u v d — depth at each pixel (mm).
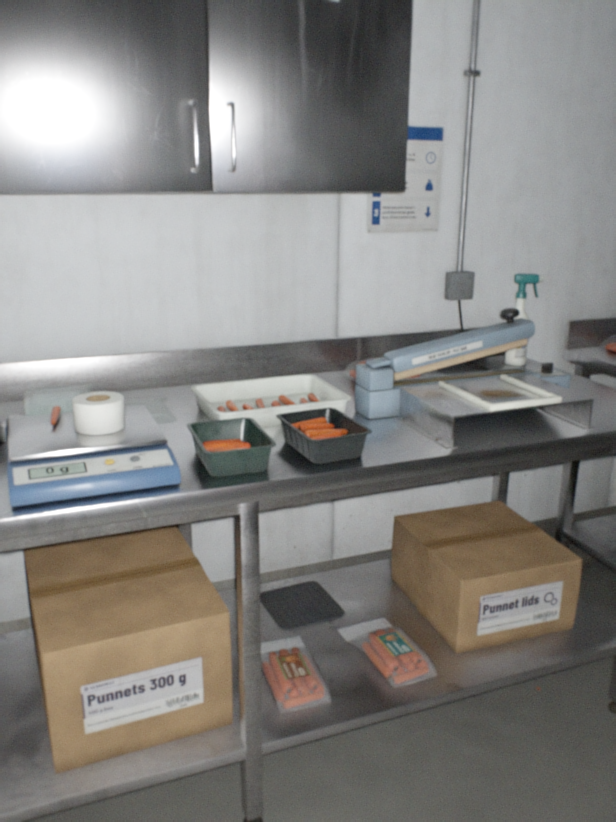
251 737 1673
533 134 2340
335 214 2172
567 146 2399
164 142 1638
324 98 1742
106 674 1581
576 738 2053
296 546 2443
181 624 1622
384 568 2457
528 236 2440
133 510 1362
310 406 1775
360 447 1559
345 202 2173
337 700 1836
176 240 2024
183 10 1578
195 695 1686
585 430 1752
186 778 1907
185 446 1628
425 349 1835
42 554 1907
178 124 1639
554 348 2610
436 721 2115
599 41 2335
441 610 2075
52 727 1563
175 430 1729
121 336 2042
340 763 1960
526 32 2234
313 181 1788
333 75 1734
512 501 2737
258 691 1644
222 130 1677
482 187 2326
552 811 1814
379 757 1982
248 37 1642
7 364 1907
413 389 1803
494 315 2477
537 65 2278
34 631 1772
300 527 2428
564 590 2079
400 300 2331
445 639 2070
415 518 2311
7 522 1283
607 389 2093
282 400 1907
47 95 1528
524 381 1882
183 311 2086
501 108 2274
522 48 2244
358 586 2348
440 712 2150
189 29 1593
